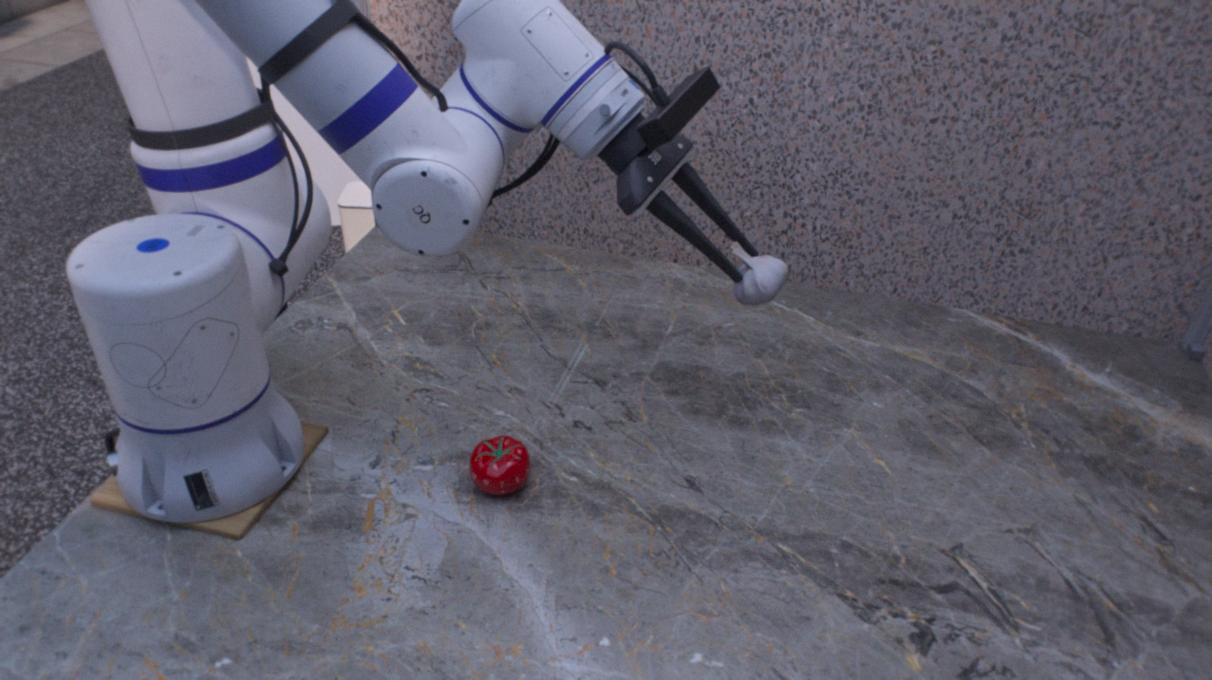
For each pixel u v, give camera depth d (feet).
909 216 4.434
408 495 3.414
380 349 4.174
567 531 3.292
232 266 2.966
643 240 4.889
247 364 3.136
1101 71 3.873
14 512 6.737
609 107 2.928
